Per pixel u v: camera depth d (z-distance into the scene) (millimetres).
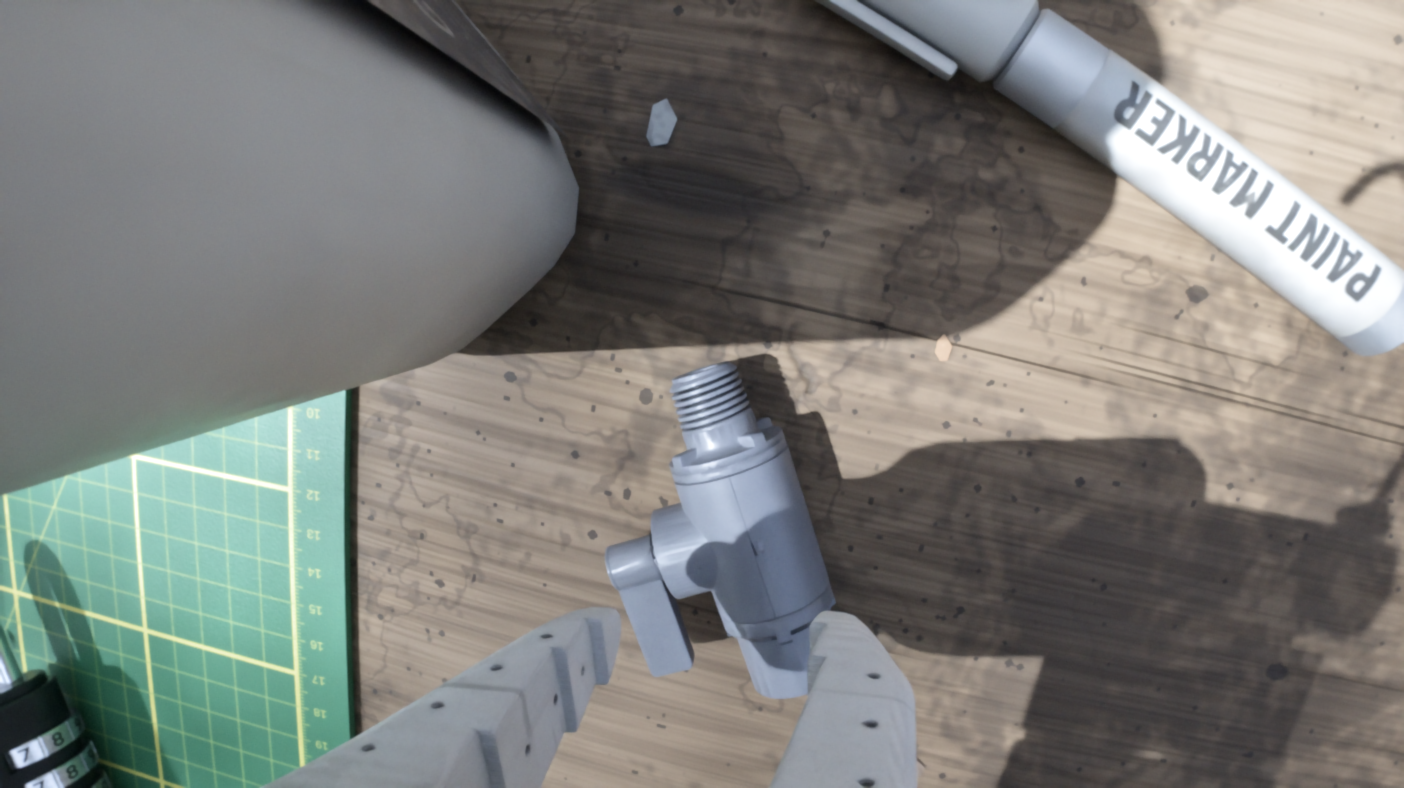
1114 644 150
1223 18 128
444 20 96
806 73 140
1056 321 141
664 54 143
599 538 160
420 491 164
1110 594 148
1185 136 117
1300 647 145
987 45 120
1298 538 141
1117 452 144
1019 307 142
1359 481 138
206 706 180
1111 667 151
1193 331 138
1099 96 118
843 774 68
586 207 149
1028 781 157
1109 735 153
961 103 137
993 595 151
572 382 155
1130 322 139
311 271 63
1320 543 141
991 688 155
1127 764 154
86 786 178
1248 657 147
